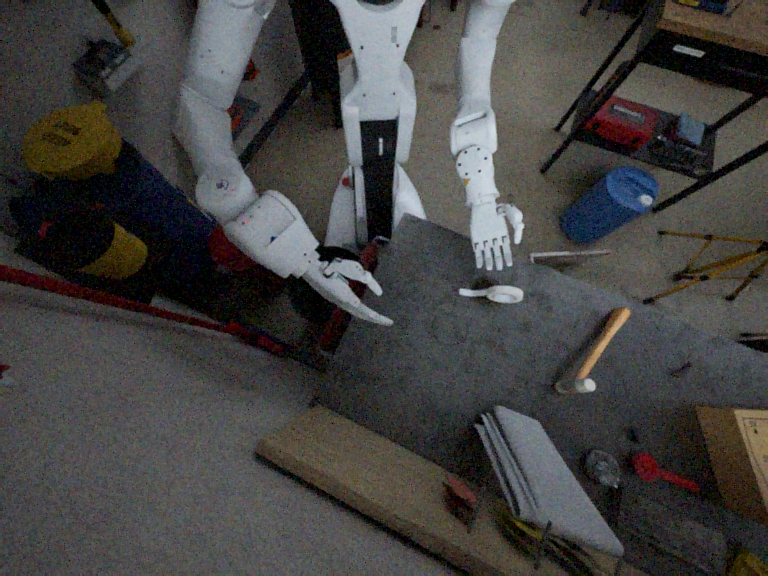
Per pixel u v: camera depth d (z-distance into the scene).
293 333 1.515
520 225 0.545
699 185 1.502
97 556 0.133
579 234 1.618
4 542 0.122
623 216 1.380
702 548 0.483
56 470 0.168
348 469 0.317
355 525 0.257
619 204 1.339
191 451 0.249
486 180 0.568
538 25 2.322
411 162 1.878
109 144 0.863
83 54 0.936
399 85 0.625
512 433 0.476
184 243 1.206
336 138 1.944
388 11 0.479
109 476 0.181
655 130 1.577
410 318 0.632
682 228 1.716
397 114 0.706
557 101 2.051
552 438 0.555
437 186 1.816
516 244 1.683
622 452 0.547
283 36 1.708
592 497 0.523
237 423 0.351
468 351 0.608
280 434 0.323
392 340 0.616
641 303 1.566
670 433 0.557
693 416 0.567
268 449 0.286
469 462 0.542
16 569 0.115
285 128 1.973
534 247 1.677
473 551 0.267
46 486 0.155
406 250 0.685
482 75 0.636
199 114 0.498
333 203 1.338
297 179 1.835
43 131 0.844
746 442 0.493
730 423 0.514
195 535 0.169
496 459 0.448
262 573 0.165
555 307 0.639
